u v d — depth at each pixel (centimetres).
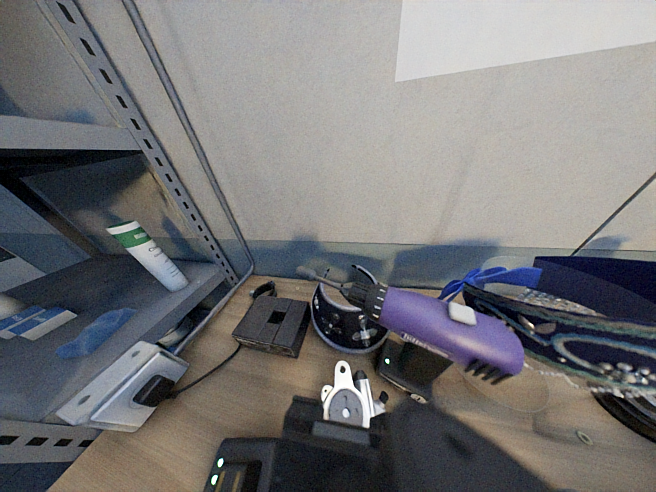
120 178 44.2
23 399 23.2
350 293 20.2
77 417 17.6
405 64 20.8
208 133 31.8
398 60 20.7
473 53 18.9
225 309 42.3
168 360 25.9
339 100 24.7
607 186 23.5
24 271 117.5
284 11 20.2
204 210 44.7
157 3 21.9
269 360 30.2
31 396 23.5
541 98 19.9
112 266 59.9
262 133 29.8
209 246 47.1
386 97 23.3
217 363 30.3
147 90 29.1
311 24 20.4
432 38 19.0
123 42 25.4
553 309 12.4
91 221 61.5
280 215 40.4
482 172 26.3
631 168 21.7
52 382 25.1
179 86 27.7
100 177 45.6
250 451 17.9
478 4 16.8
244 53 23.5
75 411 18.1
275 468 8.3
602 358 11.7
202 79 26.5
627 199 24.3
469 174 26.8
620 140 20.4
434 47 19.4
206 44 23.6
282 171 33.5
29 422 20.0
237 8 20.8
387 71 21.7
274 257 50.3
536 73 18.8
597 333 11.1
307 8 19.6
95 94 31.4
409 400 23.3
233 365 29.8
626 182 22.7
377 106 24.2
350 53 21.3
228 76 25.5
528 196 26.7
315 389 25.7
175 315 38.3
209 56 24.4
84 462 20.0
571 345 12.6
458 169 26.8
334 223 38.6
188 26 22.7
